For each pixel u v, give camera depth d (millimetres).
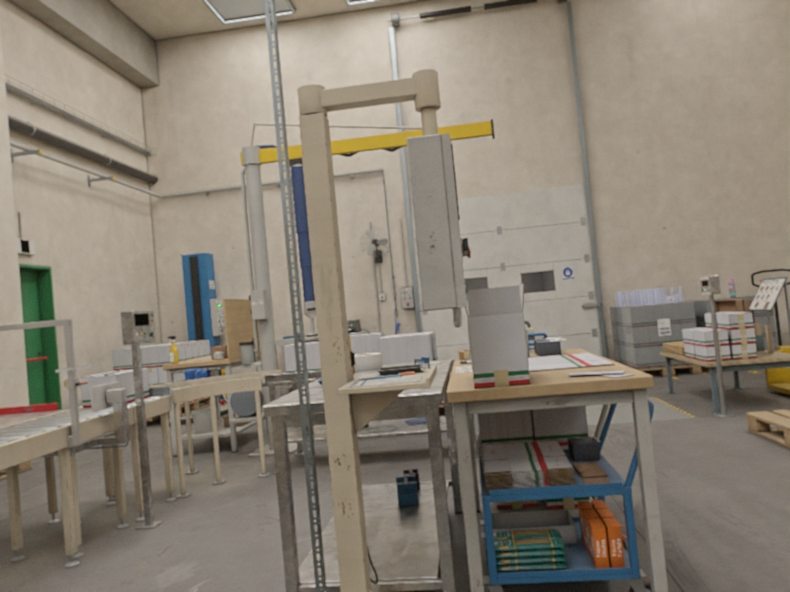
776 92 9361
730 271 9383
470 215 9774
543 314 9611
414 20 10025
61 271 8010
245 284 10259
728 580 2450
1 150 6488
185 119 10441
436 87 1939
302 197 5745
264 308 5669
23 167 7494
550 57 9762
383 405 1955
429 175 1737
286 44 10265
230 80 10364
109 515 4154
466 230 9777
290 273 2258
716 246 9414
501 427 3016
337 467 1932
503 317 2234
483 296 2234
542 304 9616
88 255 8618
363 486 3610
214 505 4158
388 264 9990
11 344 6363
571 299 9567
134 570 3134
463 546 3046
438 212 1732
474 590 2236
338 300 1943
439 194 1733
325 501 4013
